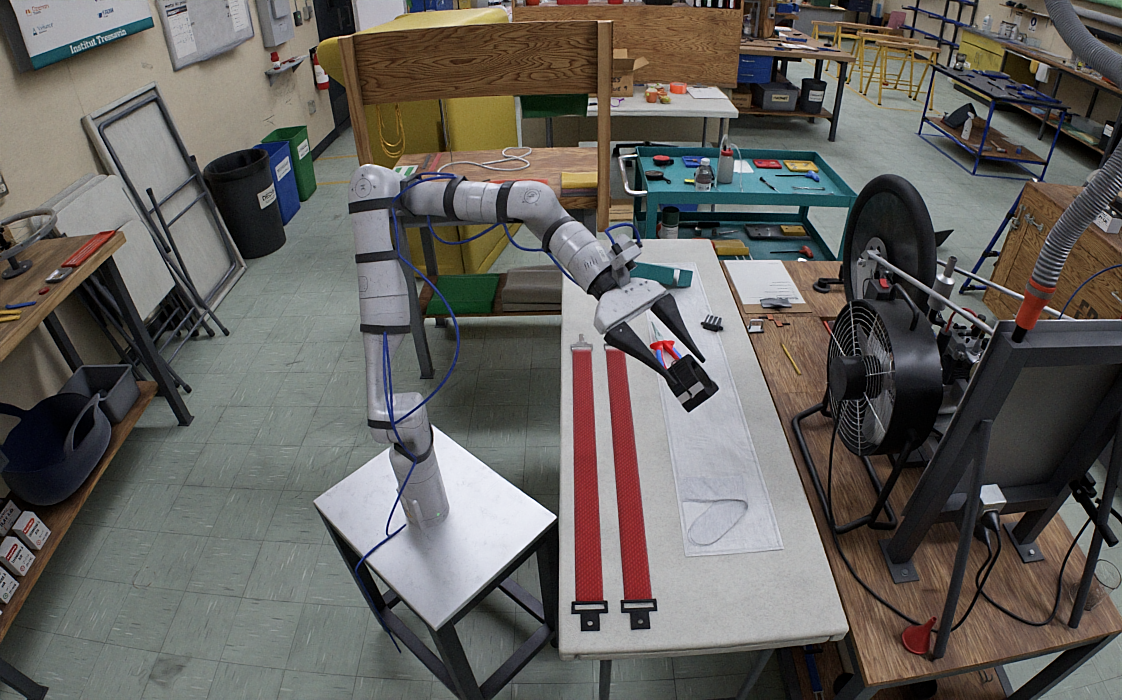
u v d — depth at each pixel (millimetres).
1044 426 953
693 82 3790
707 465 1220
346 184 4368
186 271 2775
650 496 1161
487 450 2246
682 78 3775
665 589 997
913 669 953
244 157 3406
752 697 1490
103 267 1830
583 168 2243
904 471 1336
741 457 1235
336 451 2231
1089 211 639
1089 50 651
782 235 2535
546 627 1543
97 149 2256
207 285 3003
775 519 1106
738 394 1390
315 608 1700
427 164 2321
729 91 3861
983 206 4112
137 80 2528
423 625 1676
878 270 1466
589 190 2027
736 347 1531
